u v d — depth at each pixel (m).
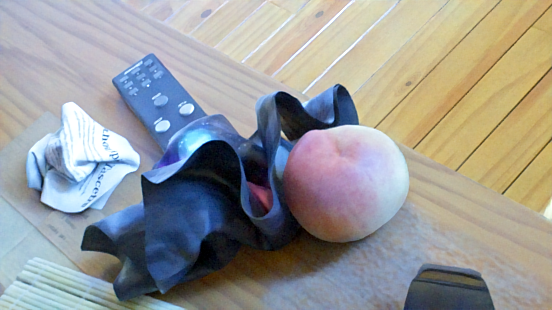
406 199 0.664
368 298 0.619
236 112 0.789
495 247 0.612
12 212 0.792
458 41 1.595
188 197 0.643
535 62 1.501
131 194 0.758
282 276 0.655
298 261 0.659
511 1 1.618
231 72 0.827
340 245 0.656
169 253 0.627
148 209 0.649
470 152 1.420
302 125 0.705
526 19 1.575
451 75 1.545
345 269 0.641
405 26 1.667
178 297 0.674
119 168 0.778
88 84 0.887
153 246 0.632
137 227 0.671
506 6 1.614
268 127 0.656
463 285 0.562
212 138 0.688
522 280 0.589
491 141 1.422
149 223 0.644
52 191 0.777
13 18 1.016
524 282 0.588
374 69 1.618
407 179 0.634
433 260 0.622
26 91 0.914
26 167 0.790
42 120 0.867
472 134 1.443
